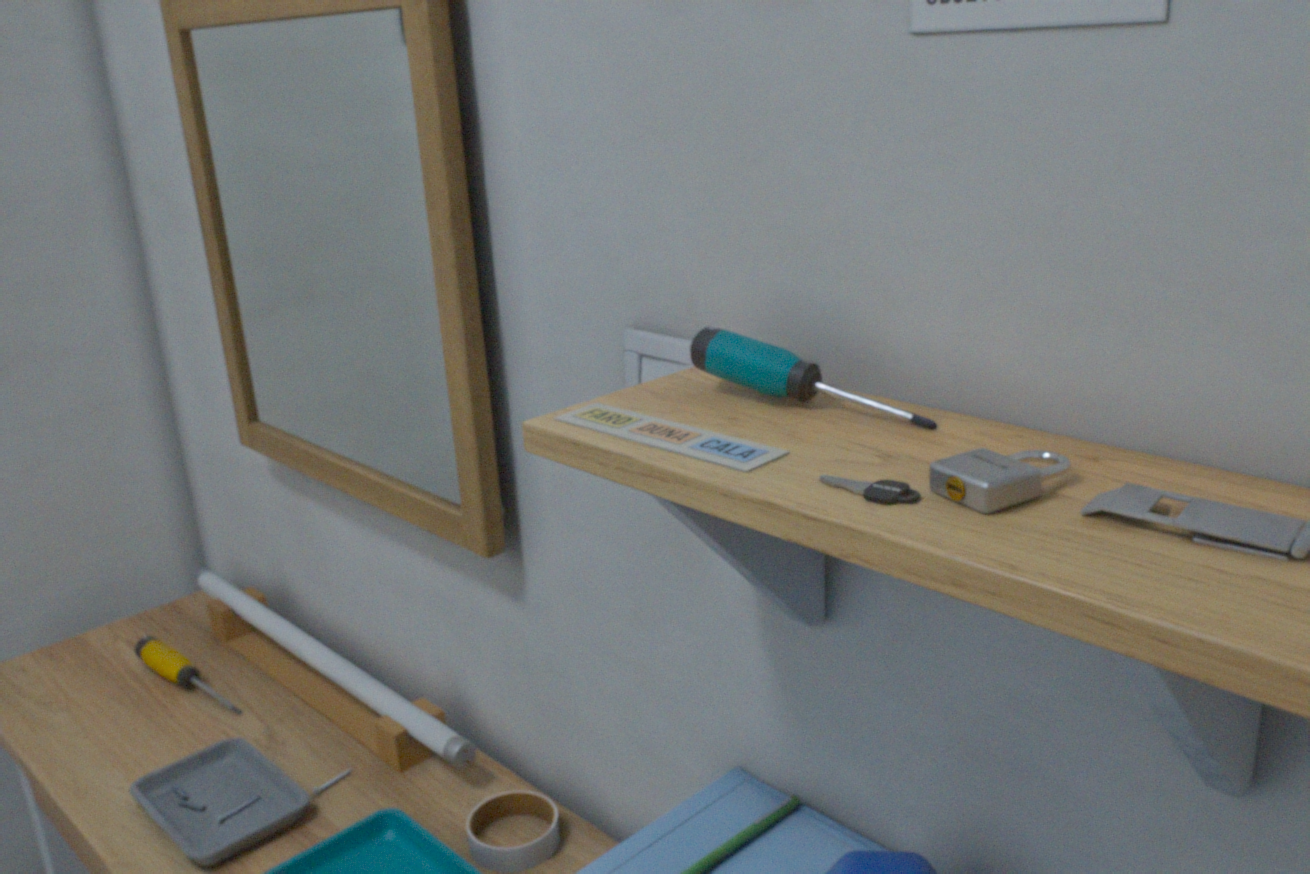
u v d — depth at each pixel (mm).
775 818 839
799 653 827
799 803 856
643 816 1030
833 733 823
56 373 1501
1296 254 521
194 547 1680
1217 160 535
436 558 1180
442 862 1012
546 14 841
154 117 1398
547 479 998
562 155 870
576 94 840
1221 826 623
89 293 1510
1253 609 436
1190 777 629
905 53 637
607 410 706
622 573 955
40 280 1466
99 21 1441
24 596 1529
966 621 711
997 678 705
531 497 1023
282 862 1007
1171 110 544
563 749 1099
